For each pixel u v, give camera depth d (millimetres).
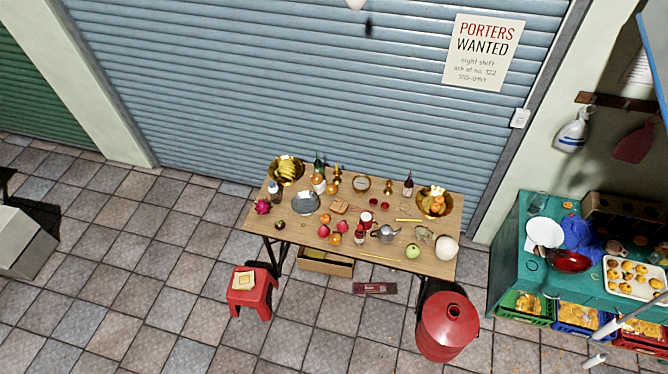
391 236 2302
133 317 2901
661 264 2173
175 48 2506
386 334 2755
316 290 2962
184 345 2765
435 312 2288
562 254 2084
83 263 3172
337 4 1957
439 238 2244
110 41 2618
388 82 2243
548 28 1761
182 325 2849
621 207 2245
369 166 2880
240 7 2131
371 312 2849
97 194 3574
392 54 2103
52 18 2502
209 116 2953
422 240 2346
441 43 1962
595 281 2137
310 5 2013
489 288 2815
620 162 2135
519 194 2492
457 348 2289
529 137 2176
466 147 2463
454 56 1993
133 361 2716
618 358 2606
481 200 2778
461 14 1816
